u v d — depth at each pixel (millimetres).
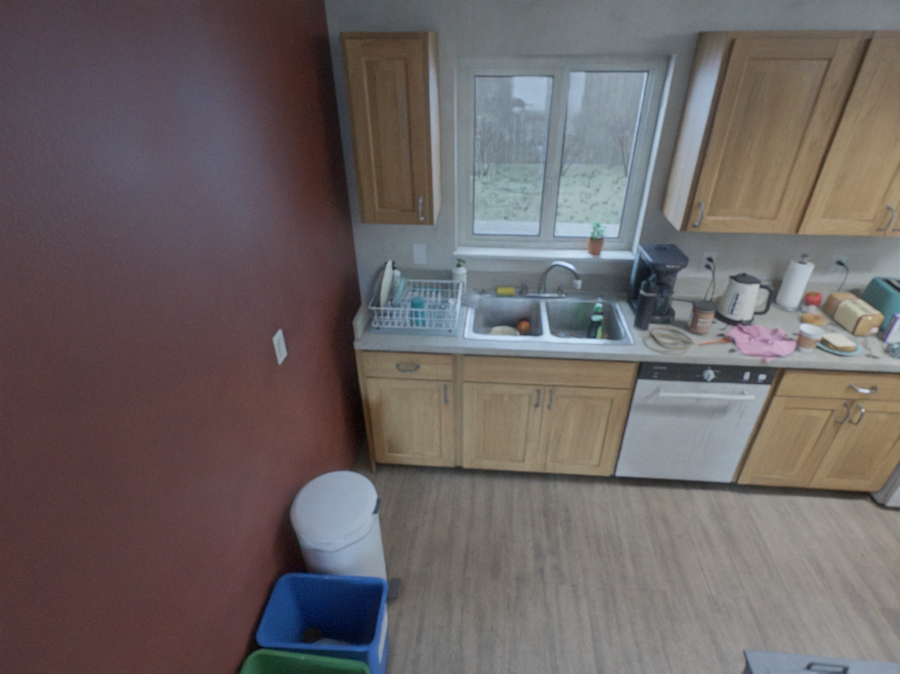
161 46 1103
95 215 940
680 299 2588
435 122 2139
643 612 2087
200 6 1238
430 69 1931
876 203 2028
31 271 815
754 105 1870
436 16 2080
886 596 2145
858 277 2539
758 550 2338
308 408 2083
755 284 2267
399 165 2095
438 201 2359
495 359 2253
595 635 2007
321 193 2134
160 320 1136
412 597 2144
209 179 1305
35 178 816
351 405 2726
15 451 800
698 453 2467
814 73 1801
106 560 1002
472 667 1905
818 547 2351
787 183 2012
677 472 2547
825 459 2414
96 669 987
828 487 2512
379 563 2002
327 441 2345
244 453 1551
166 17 1115
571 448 2510
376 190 2166
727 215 2104
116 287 1000
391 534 2417
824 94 1832
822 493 2630
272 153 1660
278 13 1663
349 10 2093
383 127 2018
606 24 2048
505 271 2678
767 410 2294
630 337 2264
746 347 2166
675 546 2357
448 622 2052
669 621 2054
